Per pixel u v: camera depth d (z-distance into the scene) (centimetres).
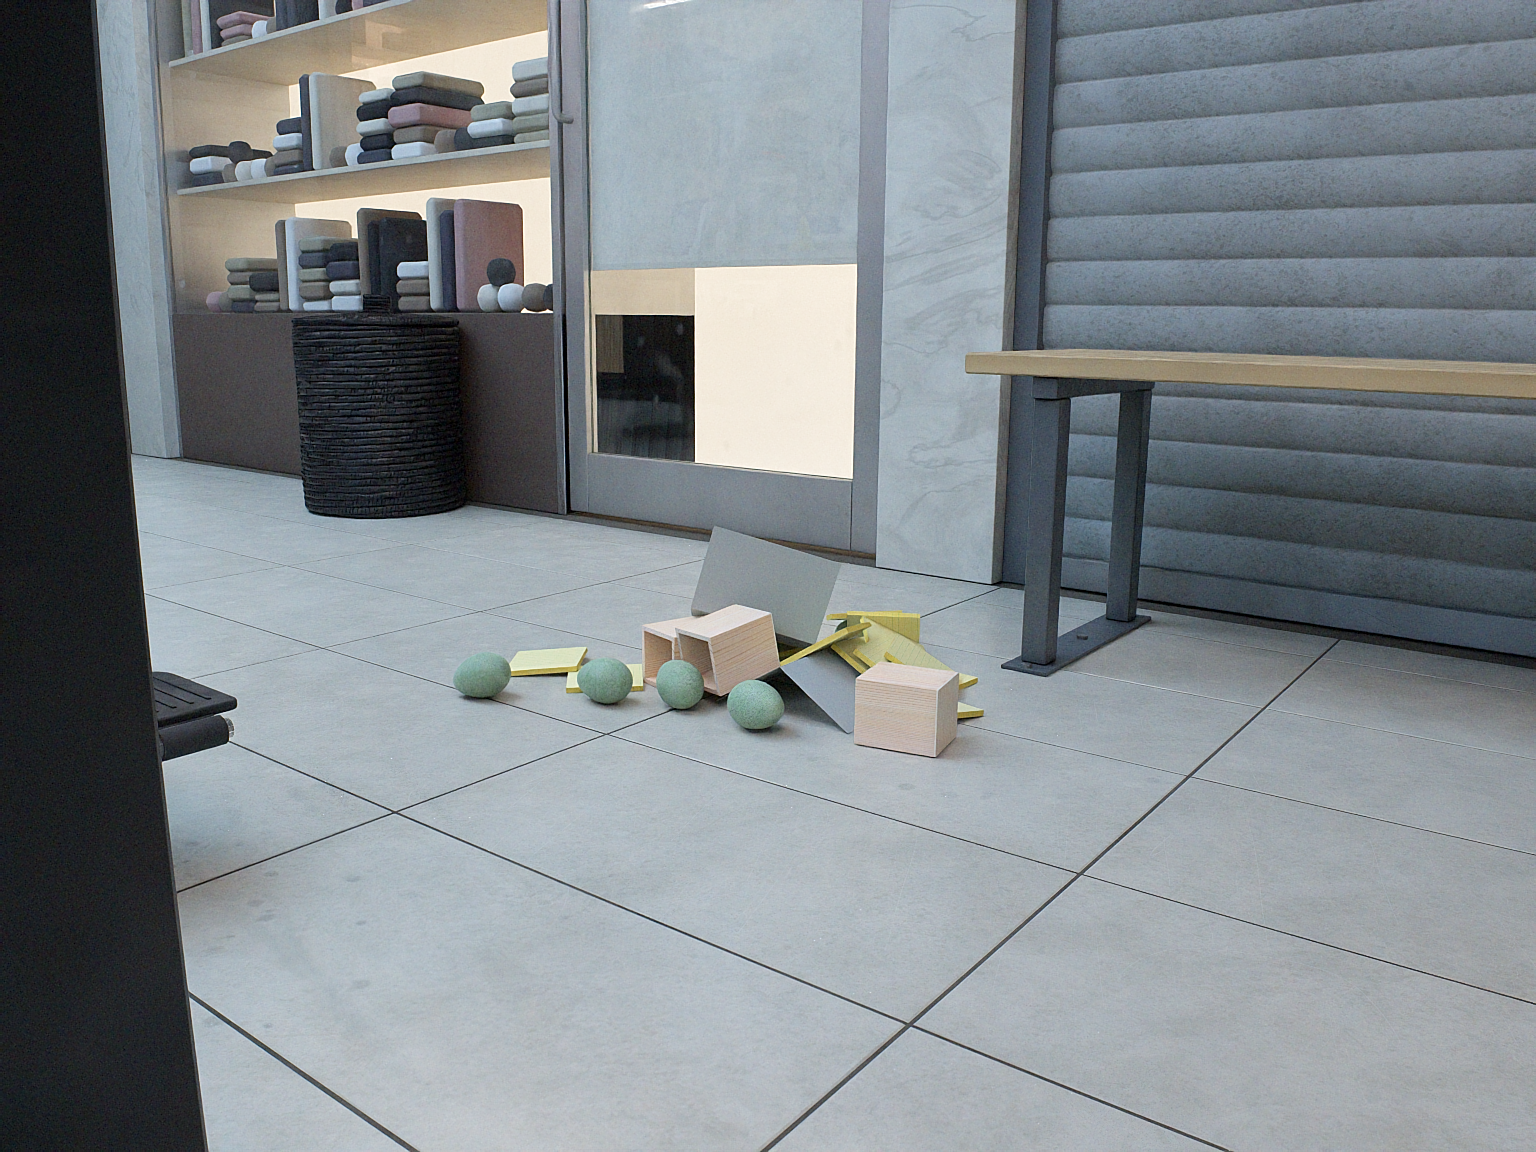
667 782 128.0
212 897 100.9
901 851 111.8
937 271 221.6
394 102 330.7
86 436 26.4
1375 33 176.9
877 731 138.2
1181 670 171.0
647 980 89.4
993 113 209.9
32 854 26.7
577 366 291.2
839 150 240.3
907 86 219.2
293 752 135.3
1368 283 183.3
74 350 26.0
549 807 121.1
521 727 144.8
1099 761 135.1
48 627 26.3
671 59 262.5
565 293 290.6
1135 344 207.6
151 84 392.3
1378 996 87.3
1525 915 99.3
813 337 306.9
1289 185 187.9
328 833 114.1
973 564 226.8
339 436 288.3
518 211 335.4
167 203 399.5
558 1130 72.4
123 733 28.0
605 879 105.6
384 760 133.3
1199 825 117.9
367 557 245.9
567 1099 75.3
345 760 133.1
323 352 284.8
